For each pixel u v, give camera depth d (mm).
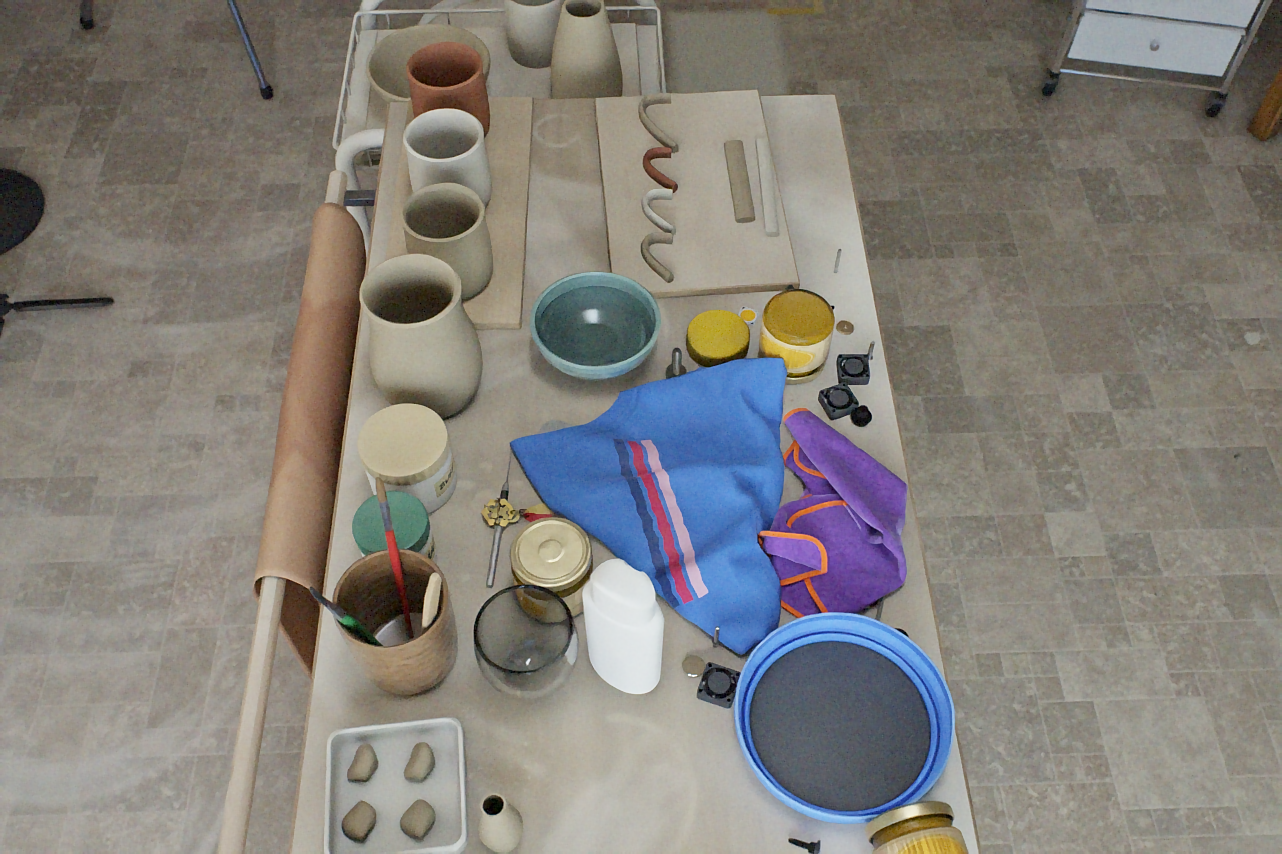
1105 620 2007
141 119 2704
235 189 2578
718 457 1165
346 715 1019
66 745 1872
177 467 2169
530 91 1691
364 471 1160
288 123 2699
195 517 2110
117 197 2562
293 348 1305
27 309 2312
